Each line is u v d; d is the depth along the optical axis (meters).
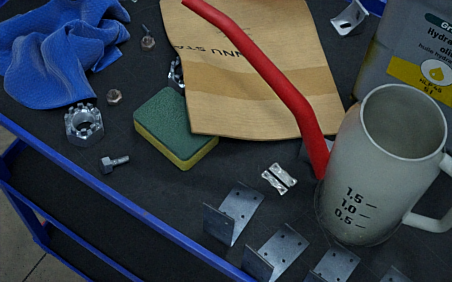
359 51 0.792
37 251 1.523
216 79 0.718
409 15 0.581
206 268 0.963
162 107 0.689
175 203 0.655
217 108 0.692
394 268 0.615
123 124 0.711
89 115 0.697
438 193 0.672
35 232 1.239
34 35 0.718
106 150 0.690
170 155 0.672
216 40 0.784
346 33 0.799
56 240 1.334
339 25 0.811
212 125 0.670
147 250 0.977
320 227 0.644
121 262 0.962
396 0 0.580
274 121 0.711
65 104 0.705
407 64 0.636
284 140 0.706
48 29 0.772
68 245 1.328
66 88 0.721
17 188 1.030
